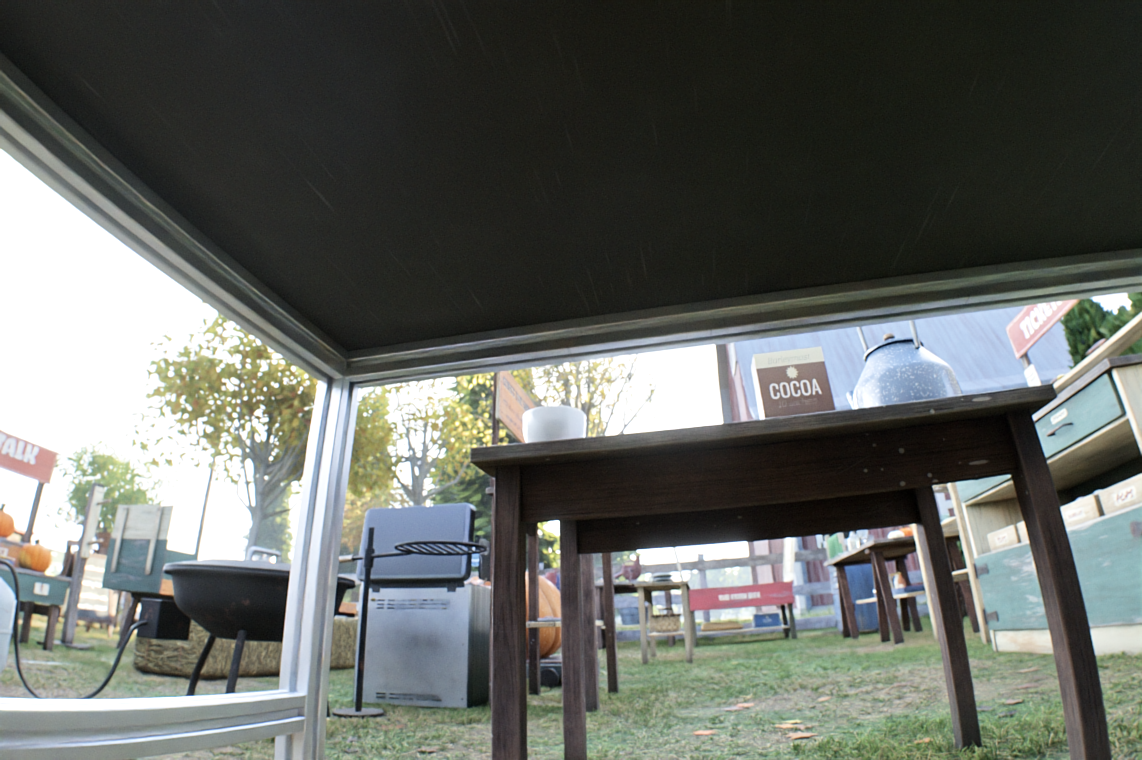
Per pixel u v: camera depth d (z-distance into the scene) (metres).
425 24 0.367
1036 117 0.435
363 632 1.886
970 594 3.591
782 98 0.433
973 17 0.355
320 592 0.667
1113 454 1.867
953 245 0.612
